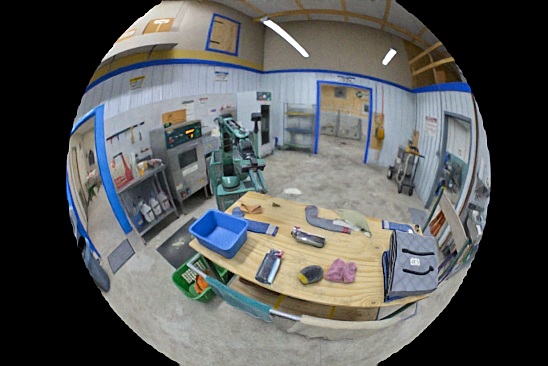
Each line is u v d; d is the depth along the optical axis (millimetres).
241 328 807
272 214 1003
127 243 1315
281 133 5158
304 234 801
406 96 2893
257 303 509
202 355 326
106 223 1414
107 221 1478
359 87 3510
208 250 705
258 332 785
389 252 566
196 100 2591
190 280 1212
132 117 1398
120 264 891
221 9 1665
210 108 3013
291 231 799
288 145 4870
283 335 761
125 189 1153
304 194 2868
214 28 1989
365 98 7376
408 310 564
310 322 409
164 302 806
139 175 1455
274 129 5200
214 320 832
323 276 586
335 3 1449
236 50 2985
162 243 1591
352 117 8215
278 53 3936
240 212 994
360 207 2455
